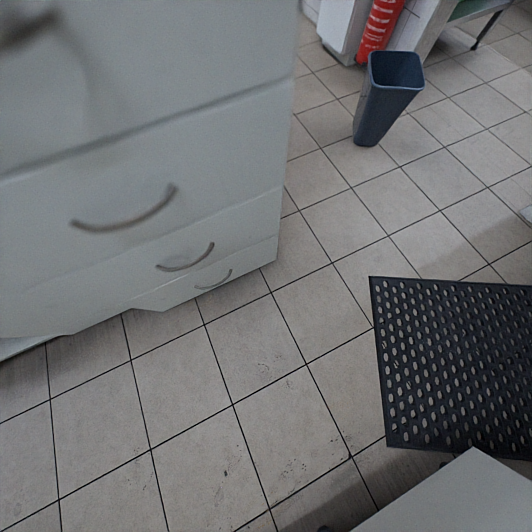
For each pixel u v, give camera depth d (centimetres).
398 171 102.7
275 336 77.4
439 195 97.2
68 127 16.6
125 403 71.1
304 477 63.2
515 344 73.9
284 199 98.7
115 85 15.6
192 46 15.6
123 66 14.9
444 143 108.3
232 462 64.8
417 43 100.7
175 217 32.0
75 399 71.9
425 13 93.1
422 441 64.8
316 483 62.6
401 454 64.5
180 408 70.2
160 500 62.2
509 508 40.5
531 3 153.8
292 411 69.1
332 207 96.4
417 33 98.8
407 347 73.9
